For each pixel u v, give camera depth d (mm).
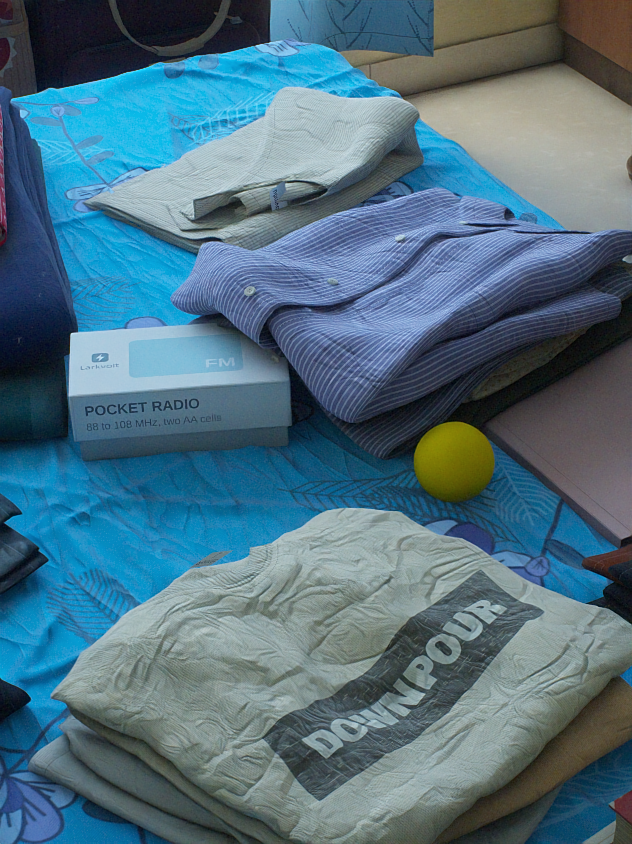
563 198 3010
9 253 1673
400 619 1281
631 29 3211
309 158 1980
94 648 1281
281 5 2949
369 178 1951
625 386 1611
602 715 1228
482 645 1268
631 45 3224
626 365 1640
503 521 1473
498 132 3221
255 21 2672
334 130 2006
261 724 1195
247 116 2112
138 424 1537
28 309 1603
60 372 1627
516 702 1215
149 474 1539
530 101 3325
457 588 1321
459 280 1600
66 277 1744
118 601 1403
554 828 1201
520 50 3421
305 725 1196
